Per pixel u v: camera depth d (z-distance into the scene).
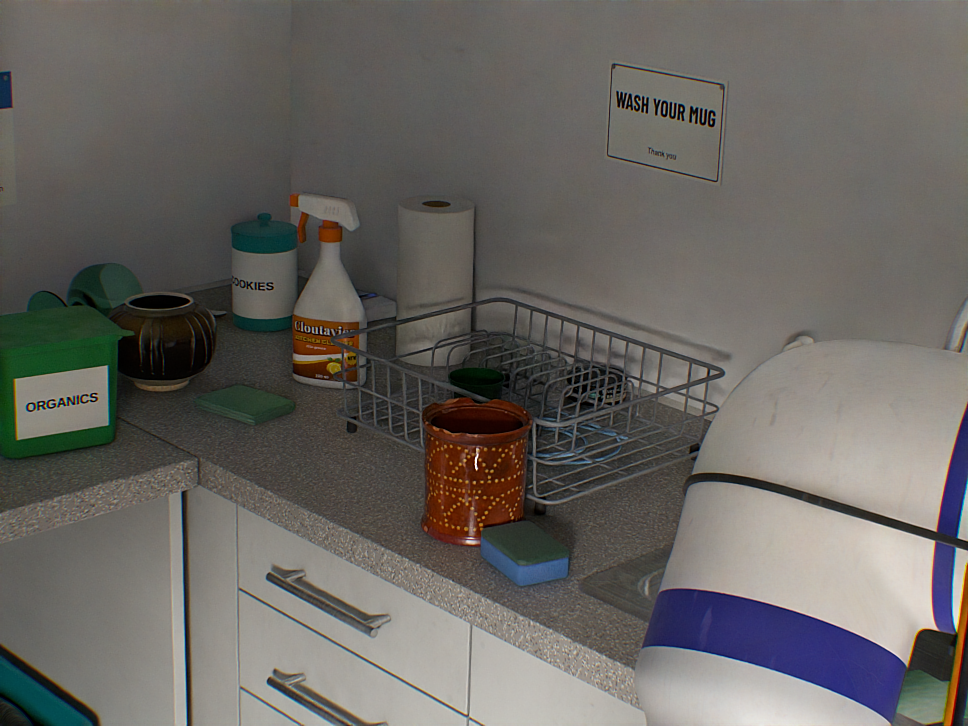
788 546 0.758
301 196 2.523
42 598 2.665
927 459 0.748
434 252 2.633
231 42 2.956
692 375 2.530
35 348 2.246
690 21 2.411
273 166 3.079
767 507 0.767
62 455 2.307
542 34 2.613
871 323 2.293
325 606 2.175
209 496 2.394
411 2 2.803
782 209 2.361
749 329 2.440
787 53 2.307
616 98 2.530
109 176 2.861
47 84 2.744
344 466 2.303
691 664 0.756
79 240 2.852
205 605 2.454
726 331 2.470
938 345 2.226
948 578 0.749
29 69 2.717
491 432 2.159
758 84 2.350
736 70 2.371
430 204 2.686
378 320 2.894
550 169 2.654
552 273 2.693
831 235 2.312
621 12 2.496
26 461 2.284
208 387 2.568
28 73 2.717
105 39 2.794
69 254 2.846
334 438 2.395
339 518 2.148
